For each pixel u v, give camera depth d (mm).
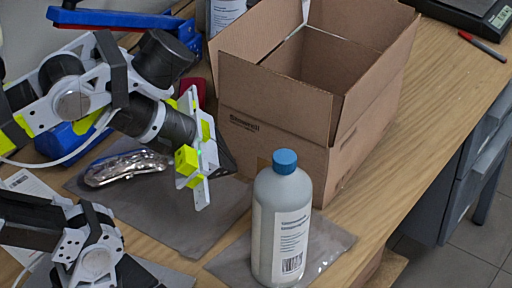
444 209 2031
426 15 1887
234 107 1354
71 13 1309
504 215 2655
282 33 1505
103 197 1390
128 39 1761
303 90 1242
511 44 1812
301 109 1269
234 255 1302
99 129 952
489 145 2076
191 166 984
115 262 1111
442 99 1637
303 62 1621
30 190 1394
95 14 1366
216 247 1313
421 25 1851
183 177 1005
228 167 1069
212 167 1029
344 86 1597
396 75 1461
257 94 1304
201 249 1309
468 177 2015
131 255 1280
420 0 1867
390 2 1444
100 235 1064
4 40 1467
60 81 891
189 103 1063
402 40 1370
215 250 1308
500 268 2474
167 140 1001
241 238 1330
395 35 1470
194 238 1326
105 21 1398
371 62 1526
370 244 1329
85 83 902
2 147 902
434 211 2056
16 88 925
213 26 1626
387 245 2540
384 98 1448
